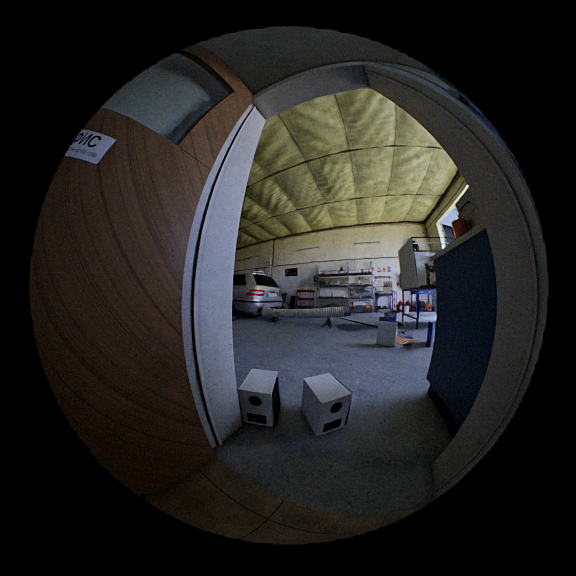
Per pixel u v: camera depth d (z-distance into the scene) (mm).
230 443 309
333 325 2913
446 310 435
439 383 352
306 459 261
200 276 365
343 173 2887
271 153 2407
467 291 282
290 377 924
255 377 582
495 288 129
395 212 4128
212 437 281
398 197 3335
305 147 2234
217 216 408
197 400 290
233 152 421
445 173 1498
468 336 246
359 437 329
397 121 1002
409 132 1092
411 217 4134
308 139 1990
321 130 1708
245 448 299
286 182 3468
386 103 699
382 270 5171
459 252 320
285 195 4166
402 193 3057
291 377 924
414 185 2525
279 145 2189
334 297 5611
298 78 243
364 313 4788
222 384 391
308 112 1320
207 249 385
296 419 495
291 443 345
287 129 1781
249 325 2803
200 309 361
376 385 695
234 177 454
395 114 869
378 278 5241
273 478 175
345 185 3333
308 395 514
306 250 6974
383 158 2086
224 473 161
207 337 373
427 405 350
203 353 351
